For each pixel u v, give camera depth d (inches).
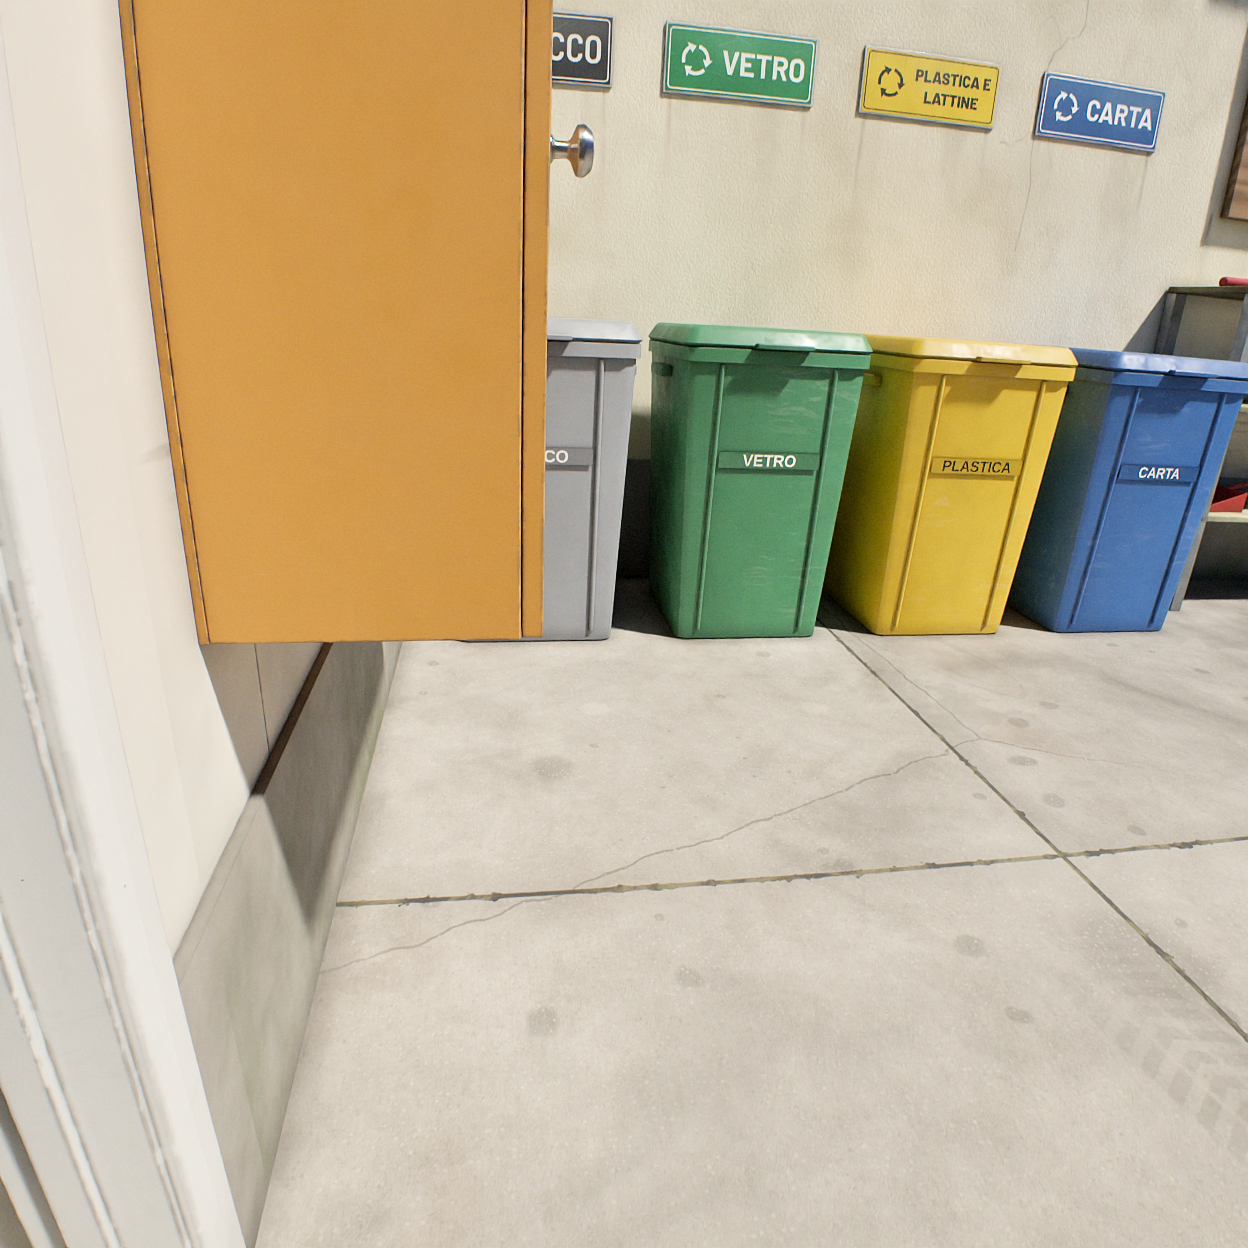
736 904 43.25
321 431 22.37
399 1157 29.10
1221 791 55.77
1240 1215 27.53
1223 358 96.97
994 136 83.65
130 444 19.46
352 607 24.37
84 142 16.79
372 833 47.64
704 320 86.57
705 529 74.20
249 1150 25.78
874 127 81.73
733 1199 28.18
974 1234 27.09
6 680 14.71
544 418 23.20
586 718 62.55
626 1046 34.34
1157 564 83.28
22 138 14.42
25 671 14.84
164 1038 19.47
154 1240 20.89
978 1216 27.70
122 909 17.63
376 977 37.27
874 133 81.95
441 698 64.61
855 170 83.05
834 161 82.44
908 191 84.57
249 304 20.91
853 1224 27.41
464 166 20.48
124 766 17.79
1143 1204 28.04
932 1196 28.41
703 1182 28.75
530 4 19.37
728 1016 36.10
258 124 19.42
